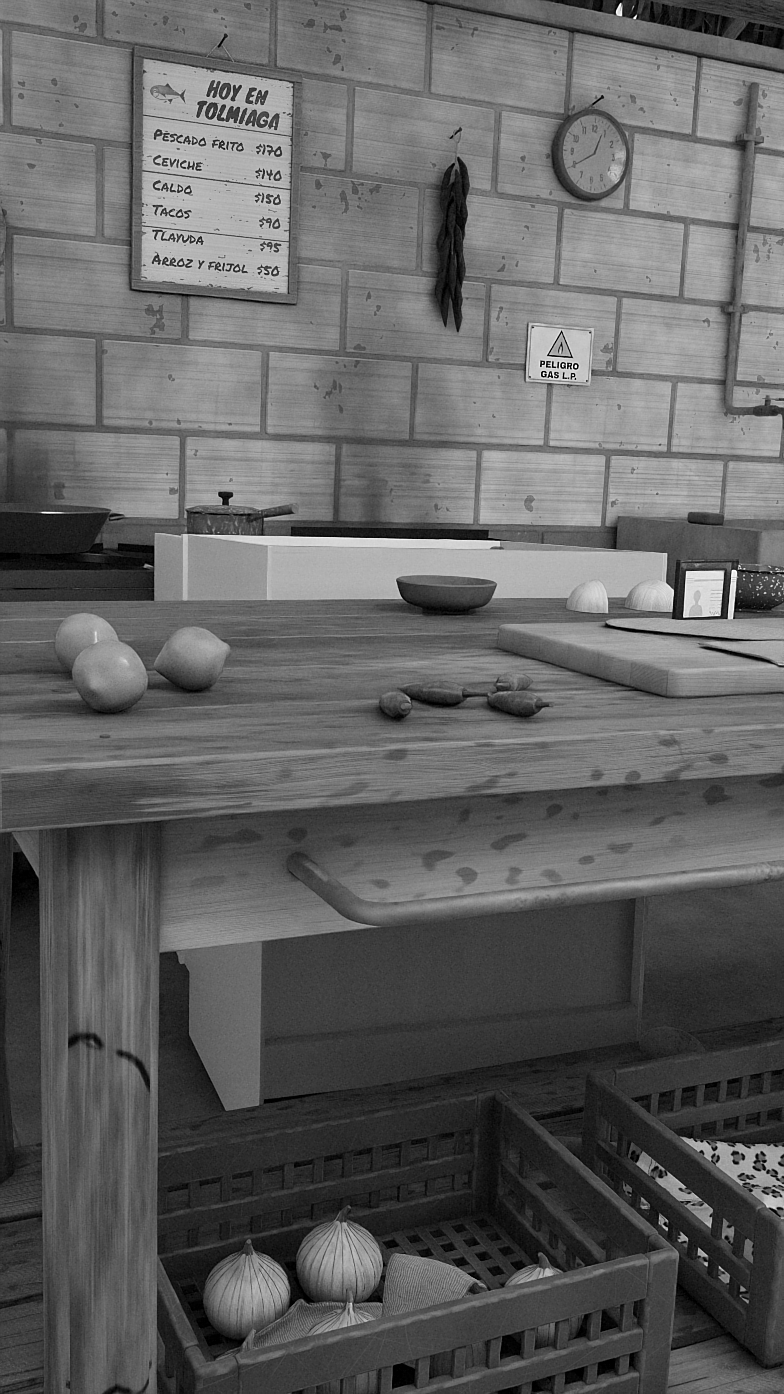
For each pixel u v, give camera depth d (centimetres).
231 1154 121.1
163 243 306.5
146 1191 80.6
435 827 86.8
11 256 295.3
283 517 331.7
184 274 309.7
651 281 362.7
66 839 75.3
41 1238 128.6
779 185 374.2
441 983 194.5
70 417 306.1
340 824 83.9
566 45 340.1
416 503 345.9
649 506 375.4
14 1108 207.8
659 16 408.9
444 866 87.6
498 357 347.9
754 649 105.2
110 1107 77.8
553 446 359.6
